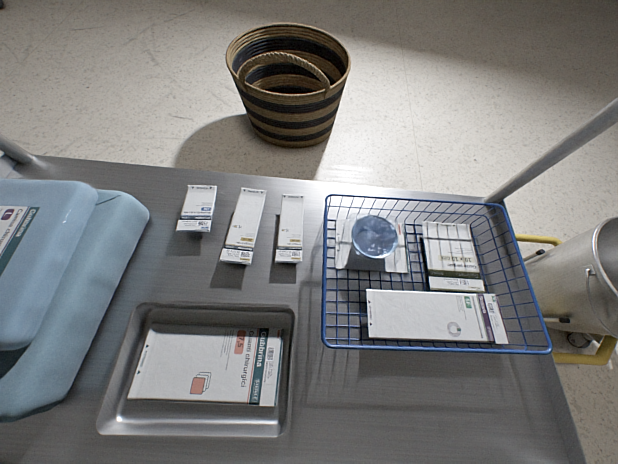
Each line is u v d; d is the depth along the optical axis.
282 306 0.453
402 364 0.461
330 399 0.429
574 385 0.736
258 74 1.015
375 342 0.474
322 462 0.392
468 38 1.568
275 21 1.493
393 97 1.260
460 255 0.549
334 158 1.055
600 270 0.515
